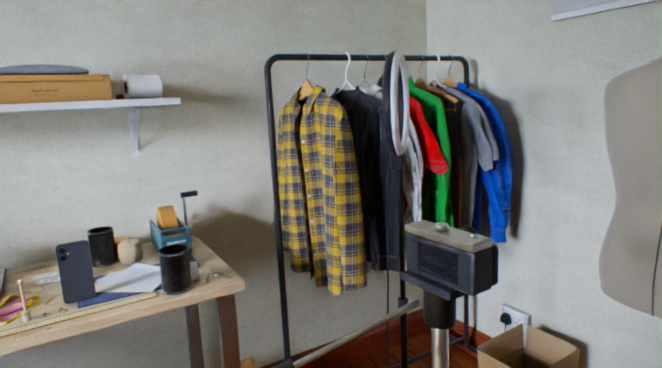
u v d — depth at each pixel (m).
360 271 1.471
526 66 1.842
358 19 2.090
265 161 1.934
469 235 0.539
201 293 1.211
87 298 1.191
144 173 1.688
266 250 1.986
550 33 1.735
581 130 1.678
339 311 2.232
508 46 1.903
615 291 1.150
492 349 1.755
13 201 1.488
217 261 1.444
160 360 1.802
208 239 1.845
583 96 1.656
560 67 1.717
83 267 1.177
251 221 1.933
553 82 1.750
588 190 1.684
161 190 1.727
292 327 2.102
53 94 1.274
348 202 1.427
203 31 1.737
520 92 1.881
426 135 1.602
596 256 1.689
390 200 1.558
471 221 1.838
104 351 1.689
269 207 1.969
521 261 1.984
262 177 1.935
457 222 1.770
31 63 1.469
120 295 1.205
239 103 1.845
